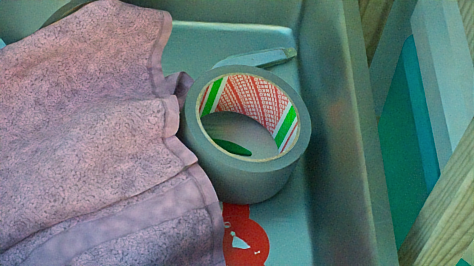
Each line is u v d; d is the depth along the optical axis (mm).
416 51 726
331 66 669
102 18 663
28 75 673
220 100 715
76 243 594
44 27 660
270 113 716
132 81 705
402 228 745
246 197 674
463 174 509
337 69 652
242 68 696
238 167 642
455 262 588
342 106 632
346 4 664
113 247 595
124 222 607
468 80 660
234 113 741
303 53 764
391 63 906
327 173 658
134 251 595
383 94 958
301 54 771
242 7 779
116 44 693
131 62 711
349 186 601
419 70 734
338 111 641
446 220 541
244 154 715
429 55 693
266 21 793
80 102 679
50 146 621
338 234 618
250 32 795
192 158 632
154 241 600
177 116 640
